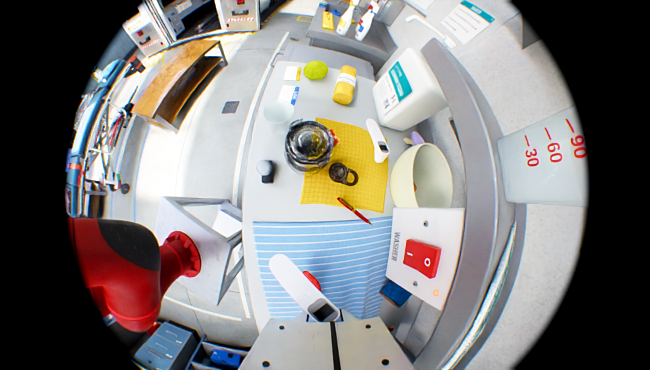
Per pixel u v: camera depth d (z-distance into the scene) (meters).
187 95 0.830
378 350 0.059
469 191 0.060
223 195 1.068
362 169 0.397
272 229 0.319
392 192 0.343
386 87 0.347
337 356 0.057
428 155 0.365
